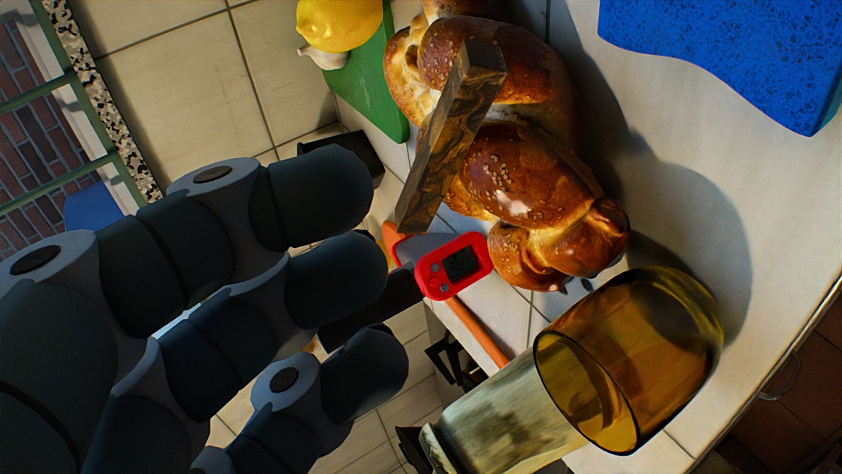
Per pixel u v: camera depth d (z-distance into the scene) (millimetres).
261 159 658
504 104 256
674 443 327
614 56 232
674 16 165
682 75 203
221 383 115
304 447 131
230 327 120
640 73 223
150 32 488
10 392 53
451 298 588
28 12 474
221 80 567
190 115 567
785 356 212
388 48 325
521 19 278
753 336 227
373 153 610
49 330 65
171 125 559
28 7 471
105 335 77
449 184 275
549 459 322
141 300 88
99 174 642
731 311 235
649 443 357
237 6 530
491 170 250
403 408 1277
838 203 163
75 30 427
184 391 108
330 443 142
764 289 211
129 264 88
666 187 241
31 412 53
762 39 140
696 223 233
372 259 140
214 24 526
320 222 115
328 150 118
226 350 117
